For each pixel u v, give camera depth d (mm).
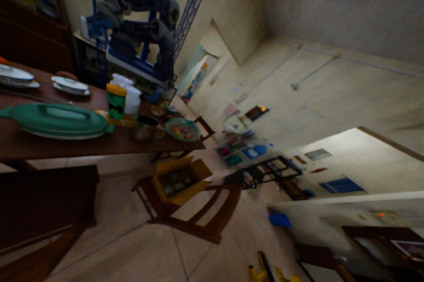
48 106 288
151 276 610
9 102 336
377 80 1087
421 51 869
